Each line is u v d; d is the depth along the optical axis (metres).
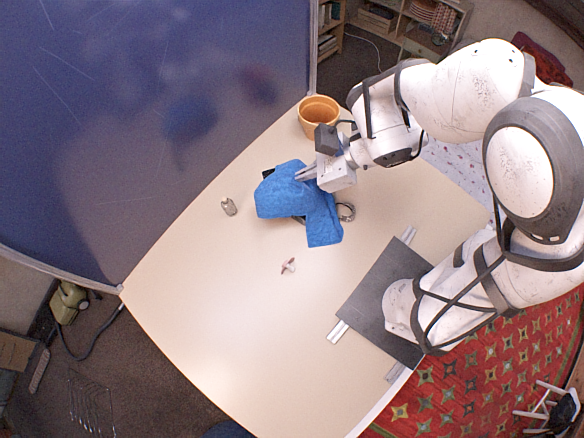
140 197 0.667
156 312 0.758
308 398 0.668
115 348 1.385
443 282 0.381
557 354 1.240
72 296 1.323
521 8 1.268
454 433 1.144
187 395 1.303
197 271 0.809
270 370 0.701
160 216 0.791
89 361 1.324
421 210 0.874
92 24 0.267
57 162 0.376
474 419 1.166
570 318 1.336
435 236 0.840
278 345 0.729
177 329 0.740
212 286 0.792
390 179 0.917
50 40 0.212
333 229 0.826
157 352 1.398
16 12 0.117
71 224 0.487
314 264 0.816
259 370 0.700
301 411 0.652
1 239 0.290
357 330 0.708
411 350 0.679
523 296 0.223
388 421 1.234
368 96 0.463
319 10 1.729
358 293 0.746
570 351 1.220
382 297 0.740
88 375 1.279
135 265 0.807
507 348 1.338
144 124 0.538
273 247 0.836
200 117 0.683
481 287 0.293
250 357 0.715
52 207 0.412
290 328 0.747
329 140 0.596
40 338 1.275
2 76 0.162
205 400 1.298
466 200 0.886
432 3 1.874
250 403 0.660
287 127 1.002
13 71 0.178
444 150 1.420
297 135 0.988
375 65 2.264
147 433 1.161
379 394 0.664
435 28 1.867
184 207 0.876
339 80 2.172
